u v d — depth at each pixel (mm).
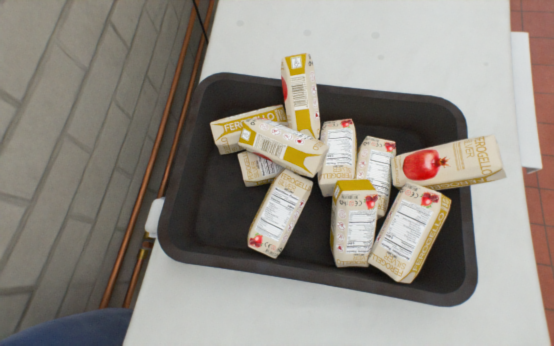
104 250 640
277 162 364
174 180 373
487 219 420
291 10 538
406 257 329
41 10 432
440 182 354
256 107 461
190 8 910
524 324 380
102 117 572
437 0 542
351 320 378
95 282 630
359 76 495
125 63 622
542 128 1407
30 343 352
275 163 396
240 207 420
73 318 430
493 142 331
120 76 610
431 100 410
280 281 392
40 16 431
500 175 334
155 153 757
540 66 1510
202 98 413
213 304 383
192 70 909
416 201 335
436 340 373
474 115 471
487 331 377
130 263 755
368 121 454
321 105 438
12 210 426
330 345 370
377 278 357
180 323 377
